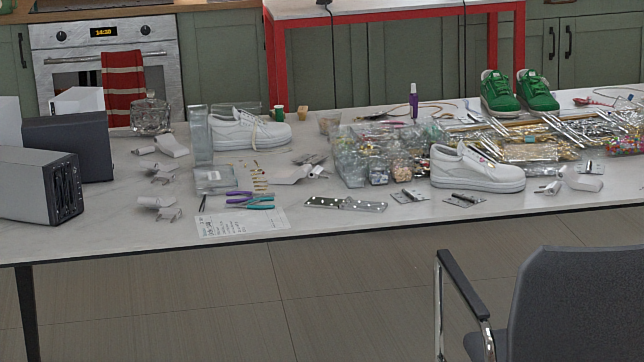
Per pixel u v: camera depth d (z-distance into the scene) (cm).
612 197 264.3
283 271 422.2
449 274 248.1
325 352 359.3
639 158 290.5
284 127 315.8
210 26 468.0
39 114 469.7
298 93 483.0
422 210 262.2
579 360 221.5
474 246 436.3
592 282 213.8
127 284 417.8
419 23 480.7
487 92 339.6
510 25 485.9
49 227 263.4
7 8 459.1
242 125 311.4
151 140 327.5
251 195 277.8
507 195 269.0
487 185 271.1
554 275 213.7
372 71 483.8
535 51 491.9
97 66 464.3
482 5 434.8
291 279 414.8
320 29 475.5
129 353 365.3
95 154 289.8
